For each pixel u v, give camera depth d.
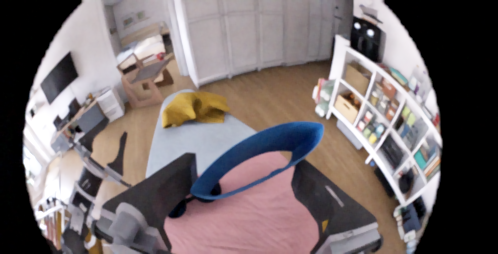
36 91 0.814
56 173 1.528
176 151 0.463
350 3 1.735
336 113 1.522
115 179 0.263
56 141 1.446
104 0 1.479
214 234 0.318
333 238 0.060
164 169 0.111
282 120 1.742
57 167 1.616
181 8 1.284
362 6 0.539
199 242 0.307
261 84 2.201
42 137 1.294
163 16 3.936
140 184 0.093
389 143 1.029
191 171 0.124
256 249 0.291
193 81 2.414
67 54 0.996
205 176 0.136
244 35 1.882
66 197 1.250
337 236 0.061
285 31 1.995
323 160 1.396
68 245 0.133
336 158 1.391
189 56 1.924
